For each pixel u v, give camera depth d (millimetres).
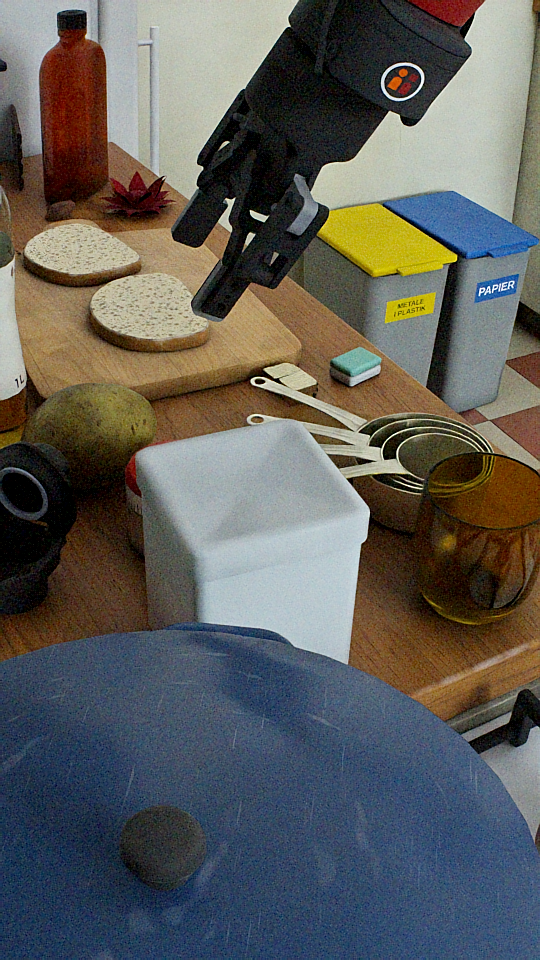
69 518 670
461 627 671
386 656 649
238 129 676
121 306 925
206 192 683
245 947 319
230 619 560
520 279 2388
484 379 2518
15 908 325
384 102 546
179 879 322
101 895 330
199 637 448
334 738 396
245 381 893
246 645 445
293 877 341
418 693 627
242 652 439
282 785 373
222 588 545
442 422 783
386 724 408
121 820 356
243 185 619
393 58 529
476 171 2596
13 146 1276
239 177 640
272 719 401
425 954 322
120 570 701
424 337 2338
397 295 2231
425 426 787
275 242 595
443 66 539
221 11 2046
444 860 354
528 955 330
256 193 617
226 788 370
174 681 417
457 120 2482
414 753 396
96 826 353
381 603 686
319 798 370
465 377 2478
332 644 603
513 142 2603
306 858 348
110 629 657
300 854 349
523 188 2663
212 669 426
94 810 359
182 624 482
